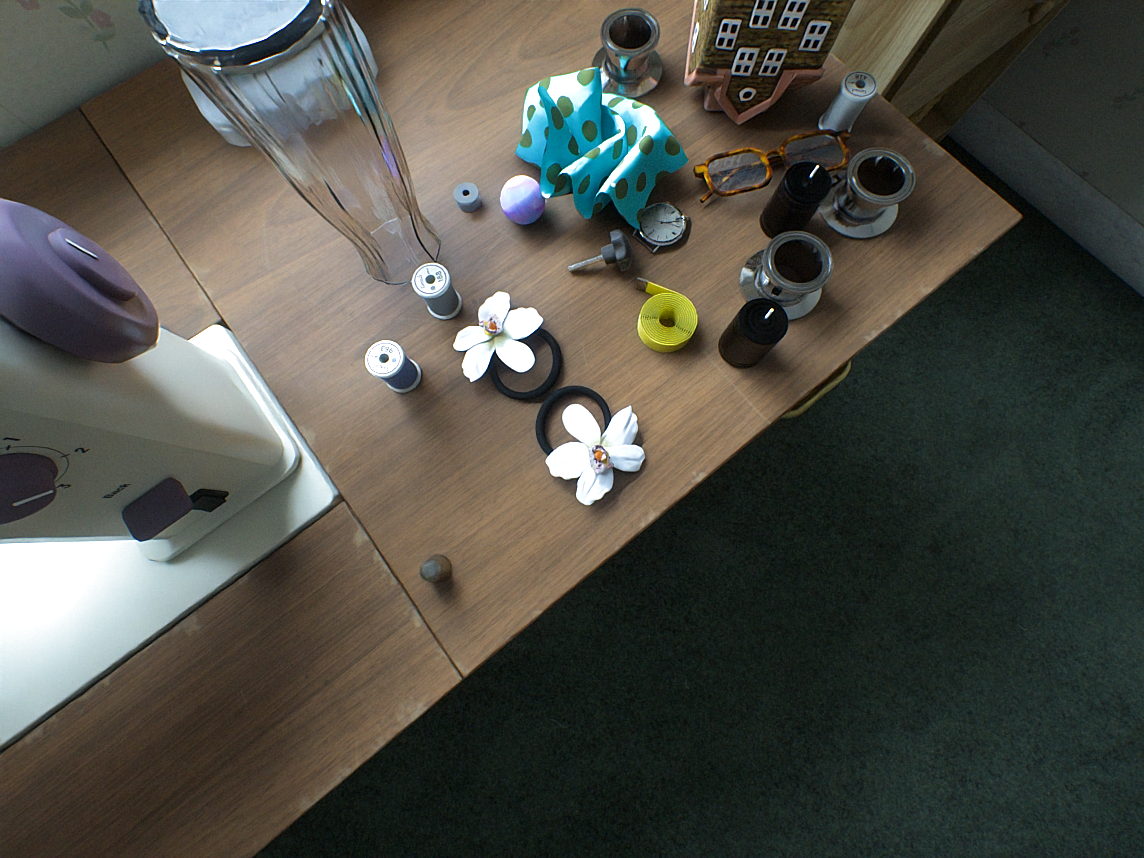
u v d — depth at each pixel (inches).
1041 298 46.35
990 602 40.29
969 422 43.76
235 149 17.15
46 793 12.68
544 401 14.61
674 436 14.48
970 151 50.02
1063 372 44.65
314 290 15.83
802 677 39.26
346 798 37.98
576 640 40.23
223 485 13.10
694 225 16.10
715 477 43.09
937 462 43.00
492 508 14.10
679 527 42.15
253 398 14.42
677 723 38.68
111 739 12.93
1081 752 37.74
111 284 8.46
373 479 14.36
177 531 13.46
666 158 15.43
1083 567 40.78
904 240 15.81
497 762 38.32
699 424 14.54
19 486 8.15
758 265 15.43
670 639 40.10
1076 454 42.92
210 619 13.56
